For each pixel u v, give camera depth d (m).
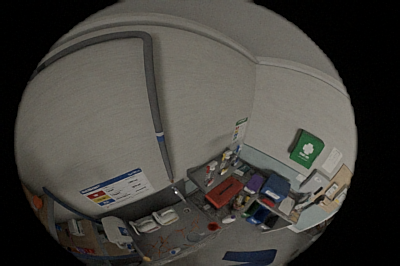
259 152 1.129
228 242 0.881
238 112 0.821
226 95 0.619
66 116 0.187
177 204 0.921
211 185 0.699
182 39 0.269
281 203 0.688
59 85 0.111
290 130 0.703
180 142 0.579
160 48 0.260
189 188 0.960
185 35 0.259
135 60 0.246
